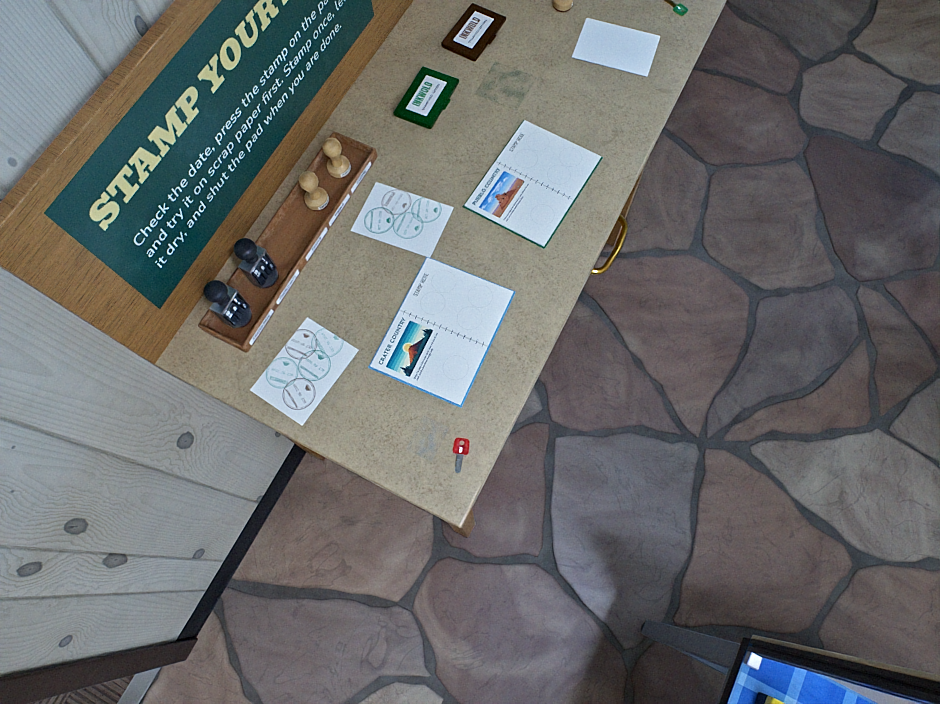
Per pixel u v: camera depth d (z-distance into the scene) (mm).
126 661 1344
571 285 996
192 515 1369
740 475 1782
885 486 1764
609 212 1037
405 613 1681
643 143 1080
